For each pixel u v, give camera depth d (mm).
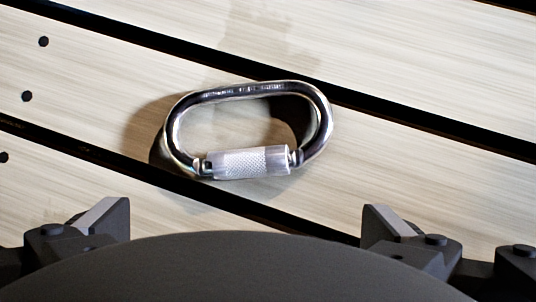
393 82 312
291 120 320
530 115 297
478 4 308
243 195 322
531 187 294
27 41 358
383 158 309
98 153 1149
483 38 306
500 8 306
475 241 296
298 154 306
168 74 338
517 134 297
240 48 330
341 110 316
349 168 312
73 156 344
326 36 322
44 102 351
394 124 310
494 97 301
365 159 311
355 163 312
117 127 340
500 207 296
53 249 94
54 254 92
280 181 319
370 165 310
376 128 312
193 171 314
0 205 349
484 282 114
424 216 302
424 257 96
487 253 294
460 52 307
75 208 339
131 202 333
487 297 114
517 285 107
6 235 346
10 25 361
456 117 304
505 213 295
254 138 324
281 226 318
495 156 299
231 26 333
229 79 329
